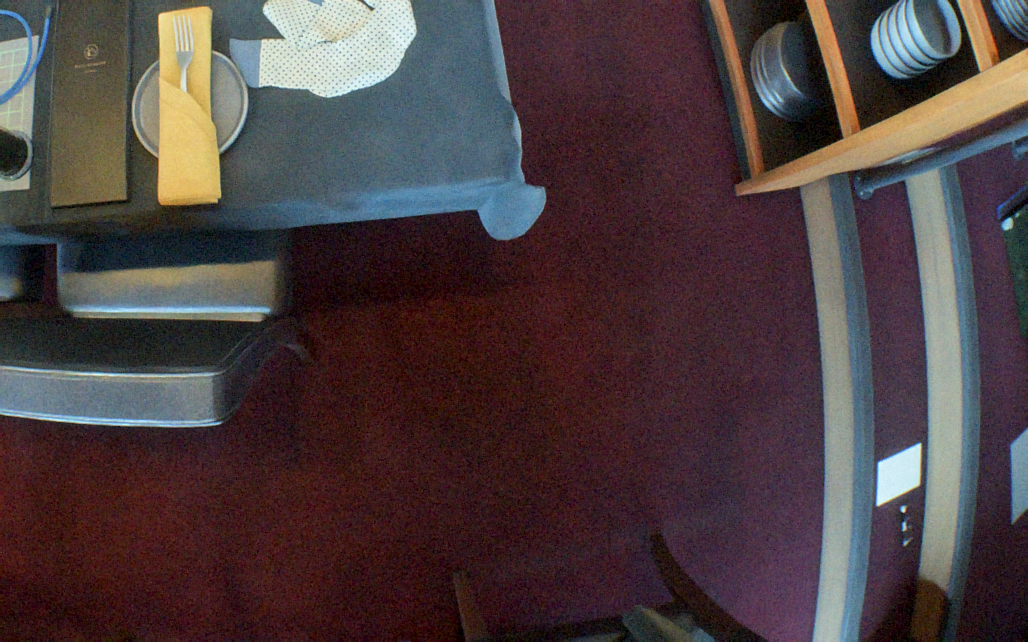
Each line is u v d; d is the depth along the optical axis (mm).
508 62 1656
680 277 1491
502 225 975
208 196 800
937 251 1196
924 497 1103
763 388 1399
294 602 1343
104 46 891
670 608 926
